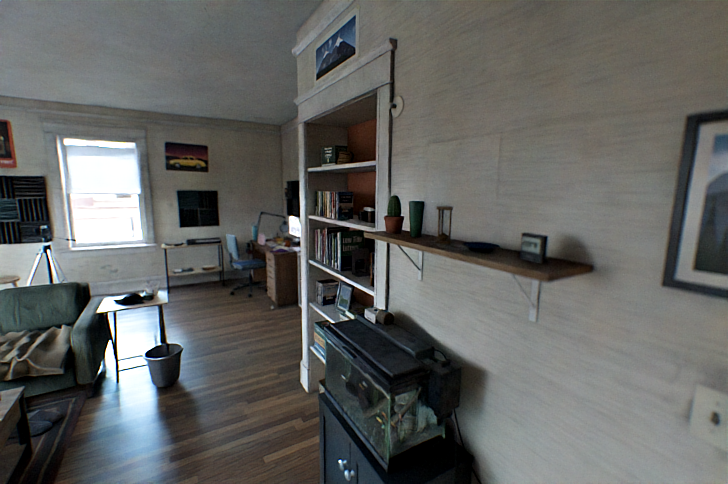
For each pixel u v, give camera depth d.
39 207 4.580
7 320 2.686
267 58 2.947
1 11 2.193
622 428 0.812
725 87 0.626
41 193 4.576
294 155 5.623
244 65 3.123
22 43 2.688
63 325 2.684
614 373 0.819
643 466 0.780
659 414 0.747
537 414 1.003
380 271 1.658
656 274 0.735
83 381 2.539
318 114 2.152
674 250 0.691
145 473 1.937
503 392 1.103
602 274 0.826
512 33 0.987
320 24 2.037
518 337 1.040
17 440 2.169
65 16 2.250
